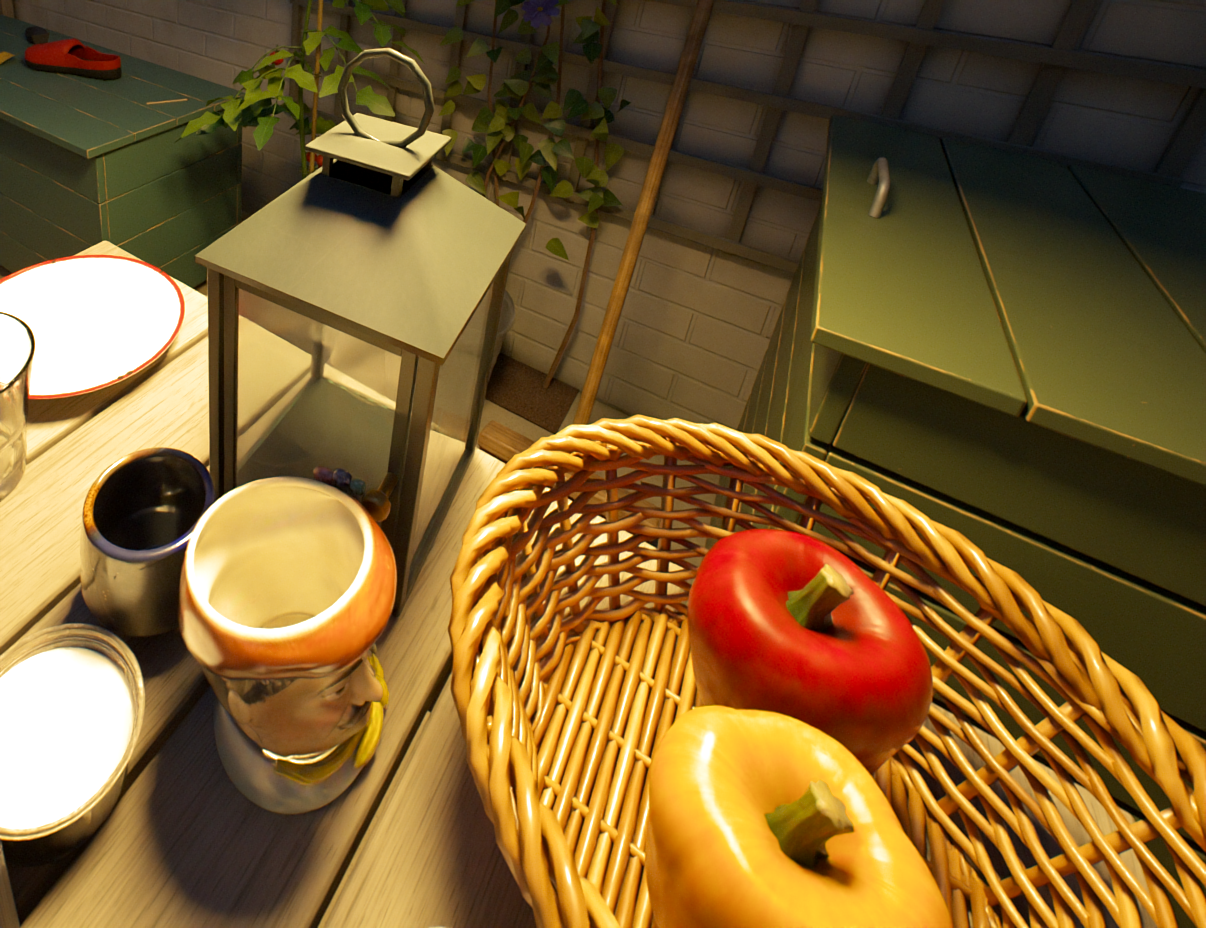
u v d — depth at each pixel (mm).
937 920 192
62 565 368
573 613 343
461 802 285
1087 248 713
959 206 790
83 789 261
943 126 1037
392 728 307
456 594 269
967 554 295
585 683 321
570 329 1448
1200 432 477
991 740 315
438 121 1565
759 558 294
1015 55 950
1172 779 228
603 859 266
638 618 351
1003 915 256
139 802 279
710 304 1314
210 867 263
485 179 1478
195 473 354
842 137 978
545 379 1535
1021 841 282
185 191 1622
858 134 993
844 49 1083
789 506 338
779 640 262
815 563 292
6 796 257
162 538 373
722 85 1176
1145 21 888
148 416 465
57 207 1526
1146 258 700
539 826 204
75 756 270
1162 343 569
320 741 279
